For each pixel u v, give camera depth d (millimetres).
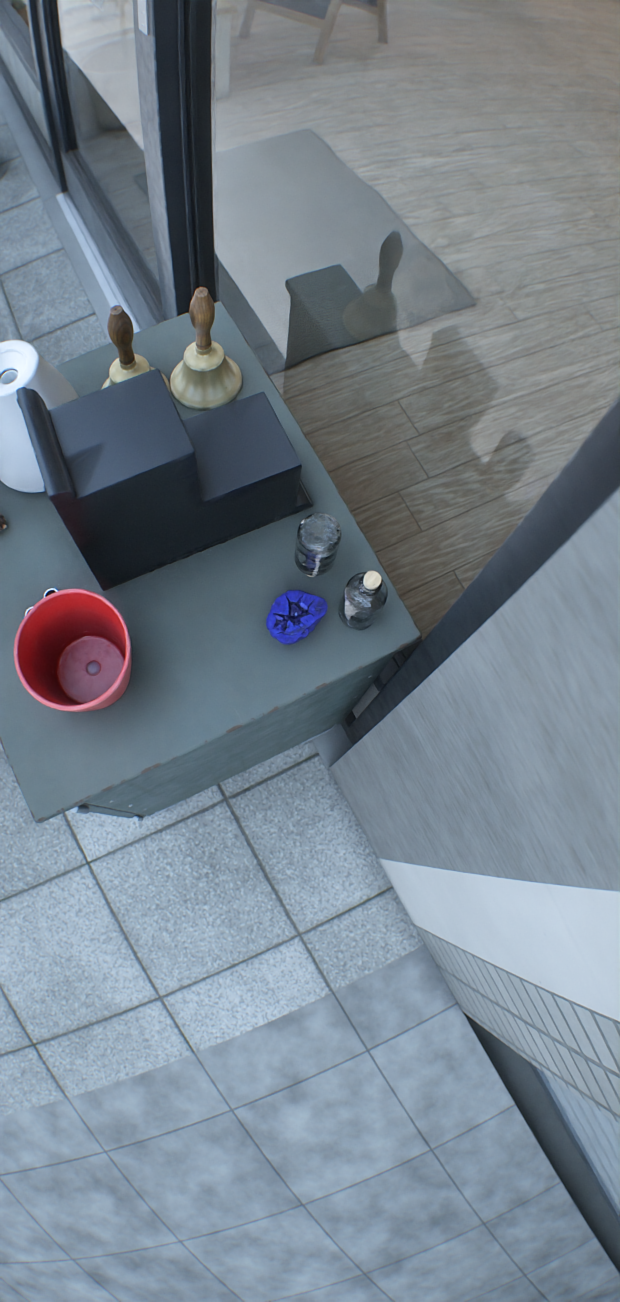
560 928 561
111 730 693
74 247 1736
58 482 514
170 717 701
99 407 553
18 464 685
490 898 731
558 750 433
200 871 1336
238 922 1314
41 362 624
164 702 705
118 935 1287
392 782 929
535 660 413
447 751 651
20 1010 1220
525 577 507
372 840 1319
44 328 1652
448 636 698
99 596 630
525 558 495
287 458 659
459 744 611
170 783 962
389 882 1356
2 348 617
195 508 647
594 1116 986
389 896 1348
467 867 765
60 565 735
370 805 1164
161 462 544
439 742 662
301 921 1323
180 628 727
